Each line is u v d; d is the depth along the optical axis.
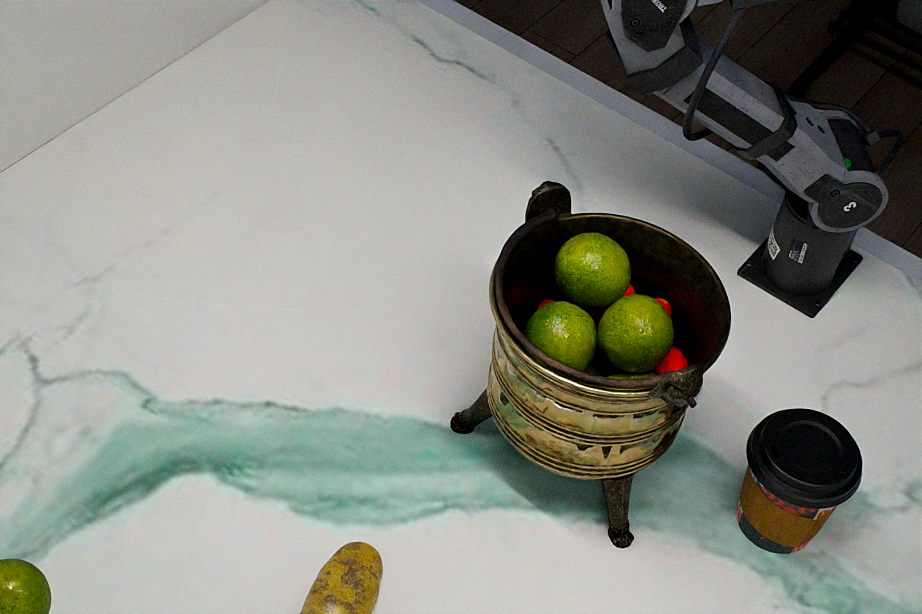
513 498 1.088
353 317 1.192
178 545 1.036
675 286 1.050
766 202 1.327
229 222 1.250
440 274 1.232
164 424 1.104
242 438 1.102
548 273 1.067
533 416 1.003
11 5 1.168
